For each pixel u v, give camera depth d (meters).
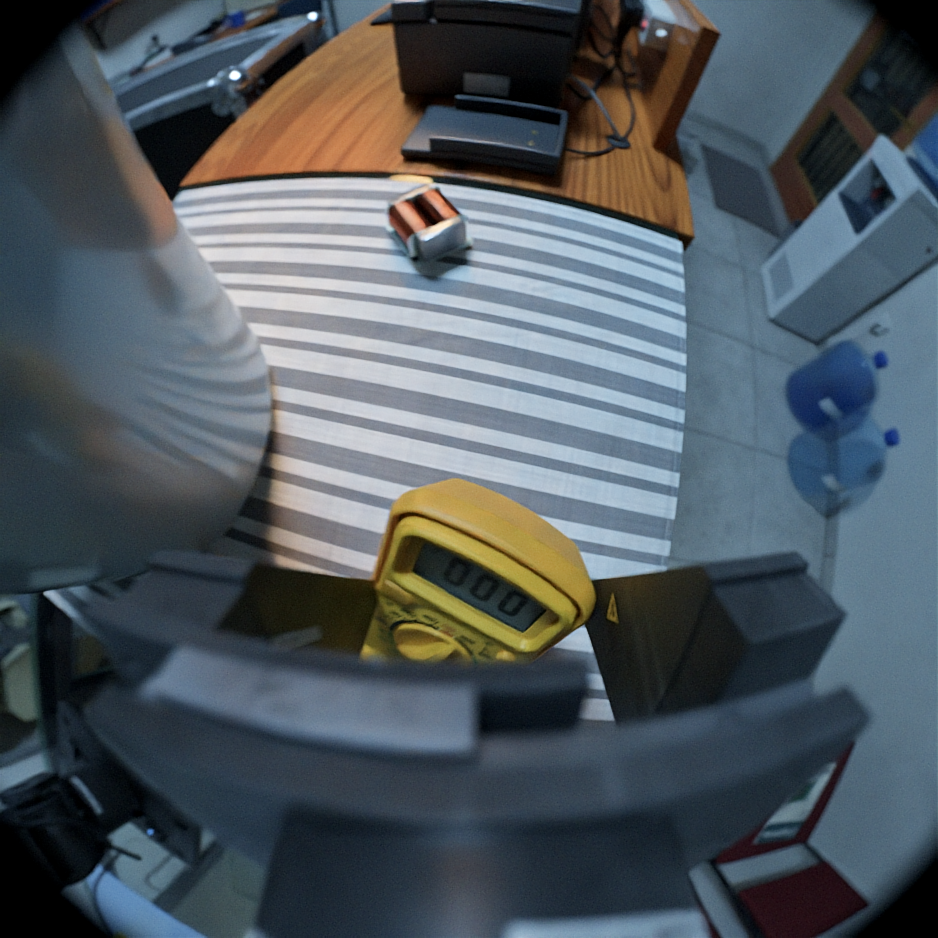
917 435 0.788
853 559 1.018
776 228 1.533
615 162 0.316
